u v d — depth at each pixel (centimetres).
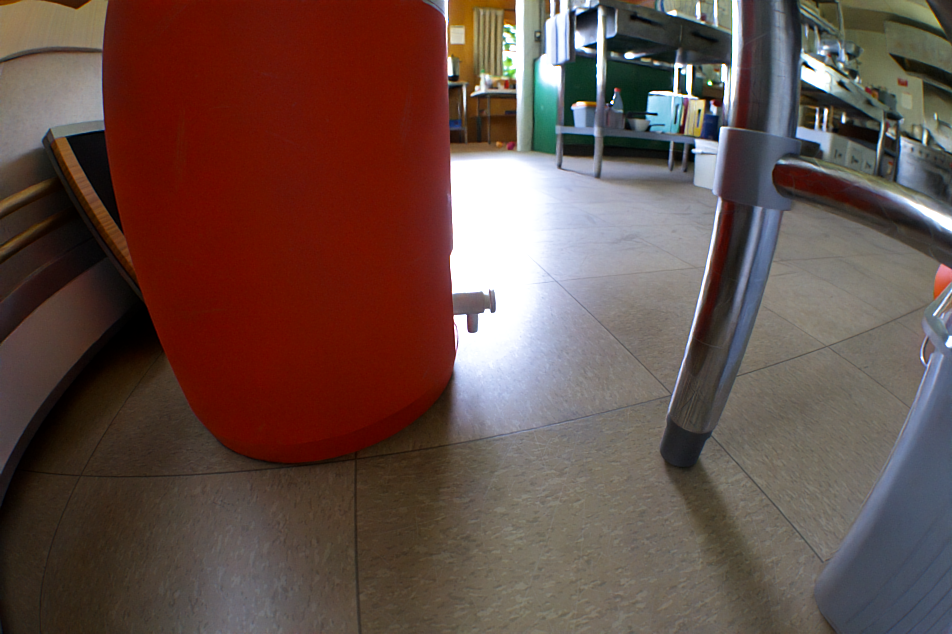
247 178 18.2
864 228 126.0
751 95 15.6
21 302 25.7
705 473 27.1
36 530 15.5
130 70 13.7
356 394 27.4
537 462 29.5
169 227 18.4
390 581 20.6
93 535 18.5
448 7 470.7
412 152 24.5
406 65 21.5
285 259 21.1
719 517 23.4
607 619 18.1
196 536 21.4
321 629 17.3
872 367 37.3
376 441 30.9
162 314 22.2
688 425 25.4
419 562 21.9
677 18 145.2
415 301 28.8
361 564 21.5
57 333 29.0
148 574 17.6
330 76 18.1
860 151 188.8
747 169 17.0
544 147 337.9
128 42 12.8
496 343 45.5
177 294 20.6
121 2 11.4
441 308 32.7
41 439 25.4
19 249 23.0
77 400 32.7
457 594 20.0
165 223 18.3
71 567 14.8
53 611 9.8
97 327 37.5
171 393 35.9
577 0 169.1
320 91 18.2
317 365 24.9
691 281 62.4
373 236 24.0
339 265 23.0
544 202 121.2
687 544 21.9
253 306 21.5
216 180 17.7
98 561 16.7
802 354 41.2
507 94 459.5
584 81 291.7
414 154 24.7
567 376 39.6
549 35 169.8
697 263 70.8
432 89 24.8
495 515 25.2
